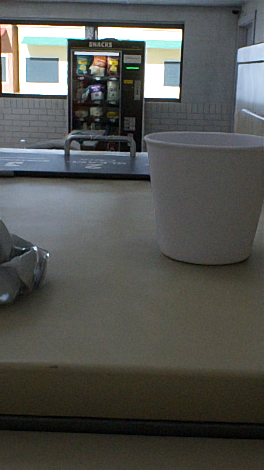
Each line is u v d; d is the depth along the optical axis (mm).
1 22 6820
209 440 258
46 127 7078
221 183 371
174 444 254
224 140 442
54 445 251
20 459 242
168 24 6786
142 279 365
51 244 432
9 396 260
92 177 695
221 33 6761
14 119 7063
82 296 335
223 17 6716
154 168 392
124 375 257
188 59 6841
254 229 402
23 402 261
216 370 257
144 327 296
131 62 5978
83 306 320
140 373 256
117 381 257
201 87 6918
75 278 363
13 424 264
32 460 241
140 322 302
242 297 340
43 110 7025
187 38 6782
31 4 6724
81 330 291
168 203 389
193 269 386
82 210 539
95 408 261
